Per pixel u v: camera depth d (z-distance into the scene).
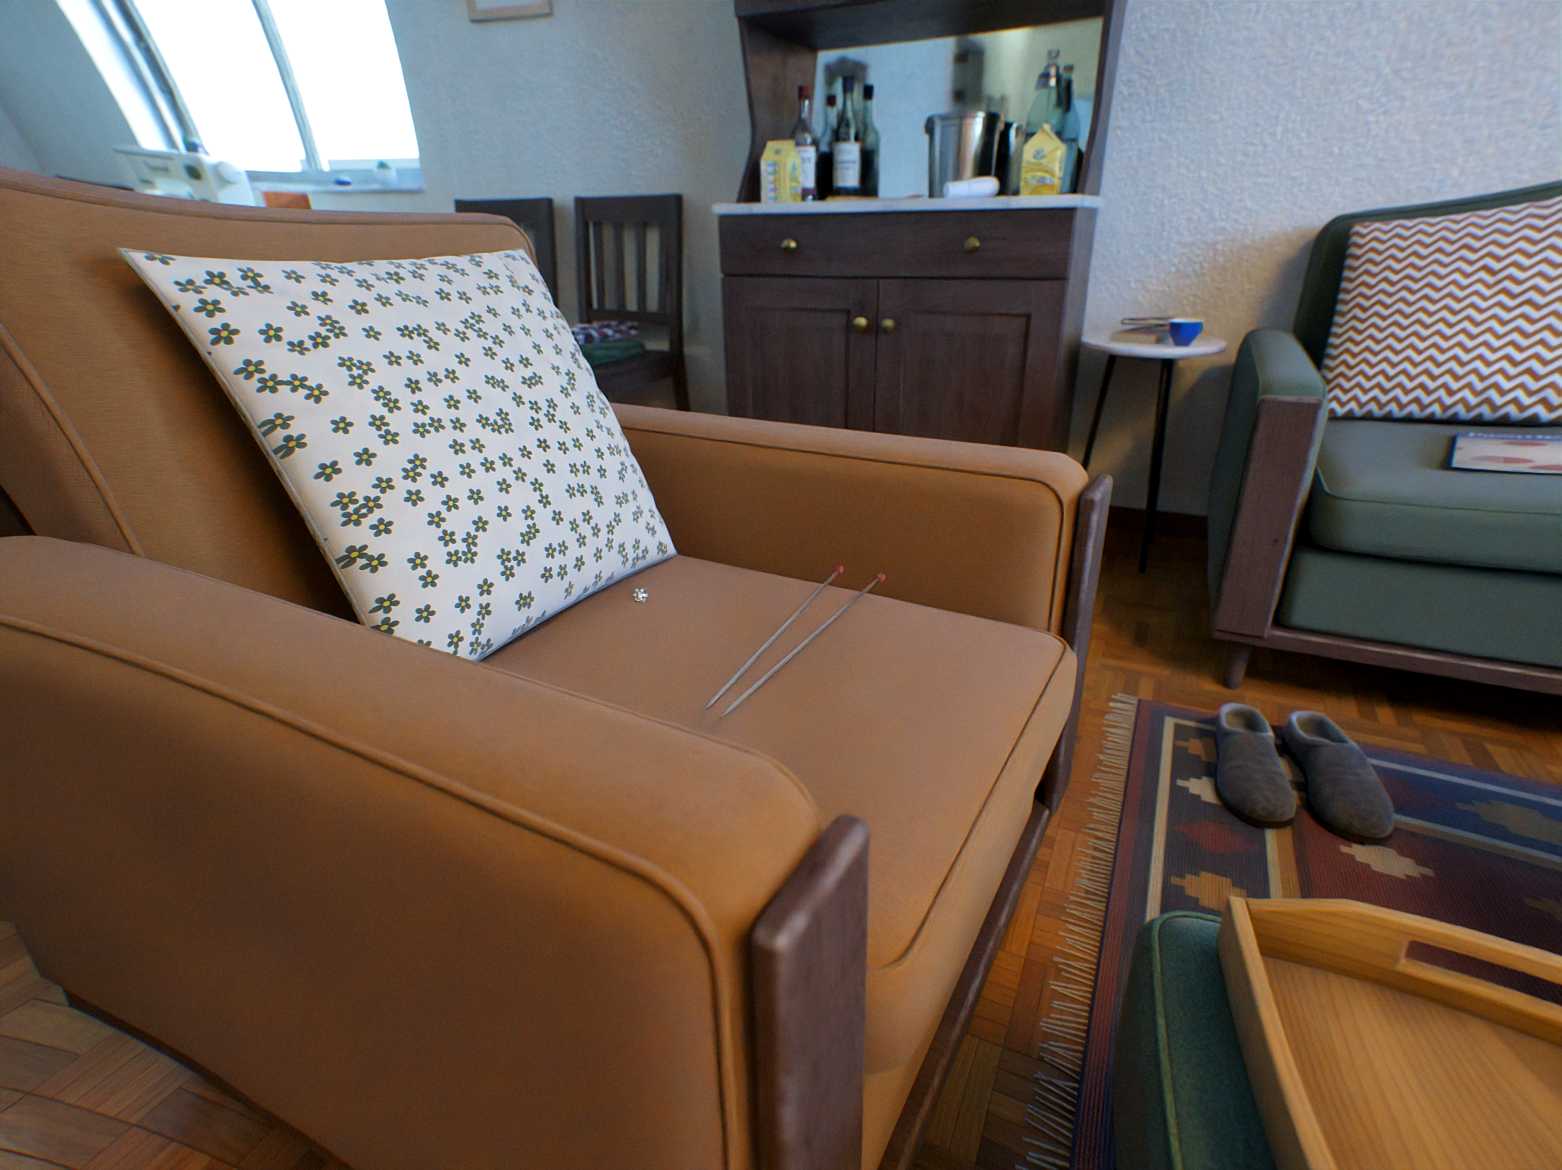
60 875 0.681
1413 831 1.215
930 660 0.821
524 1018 0.426
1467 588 1.342
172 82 3.528
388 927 0.459
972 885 0.591
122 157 3.066
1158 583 2.048
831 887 0.367
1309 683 1.603
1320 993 0.539
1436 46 1.824
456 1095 0.502
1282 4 1.878
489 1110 0.486
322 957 0.530
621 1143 0.424
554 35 2.593
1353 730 1.456
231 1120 0.869
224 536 0.769
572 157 2.720
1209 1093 0.495
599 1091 0.415
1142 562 2.090
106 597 0.594
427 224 0.960
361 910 0.468
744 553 1.106
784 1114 0.374
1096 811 1.262
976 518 0.926
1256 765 1.260
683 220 2.636
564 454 0.874
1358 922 0.534
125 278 0.713
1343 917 0.536
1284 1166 0.445
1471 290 1.634
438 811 0.409
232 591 0.605
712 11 2.367
